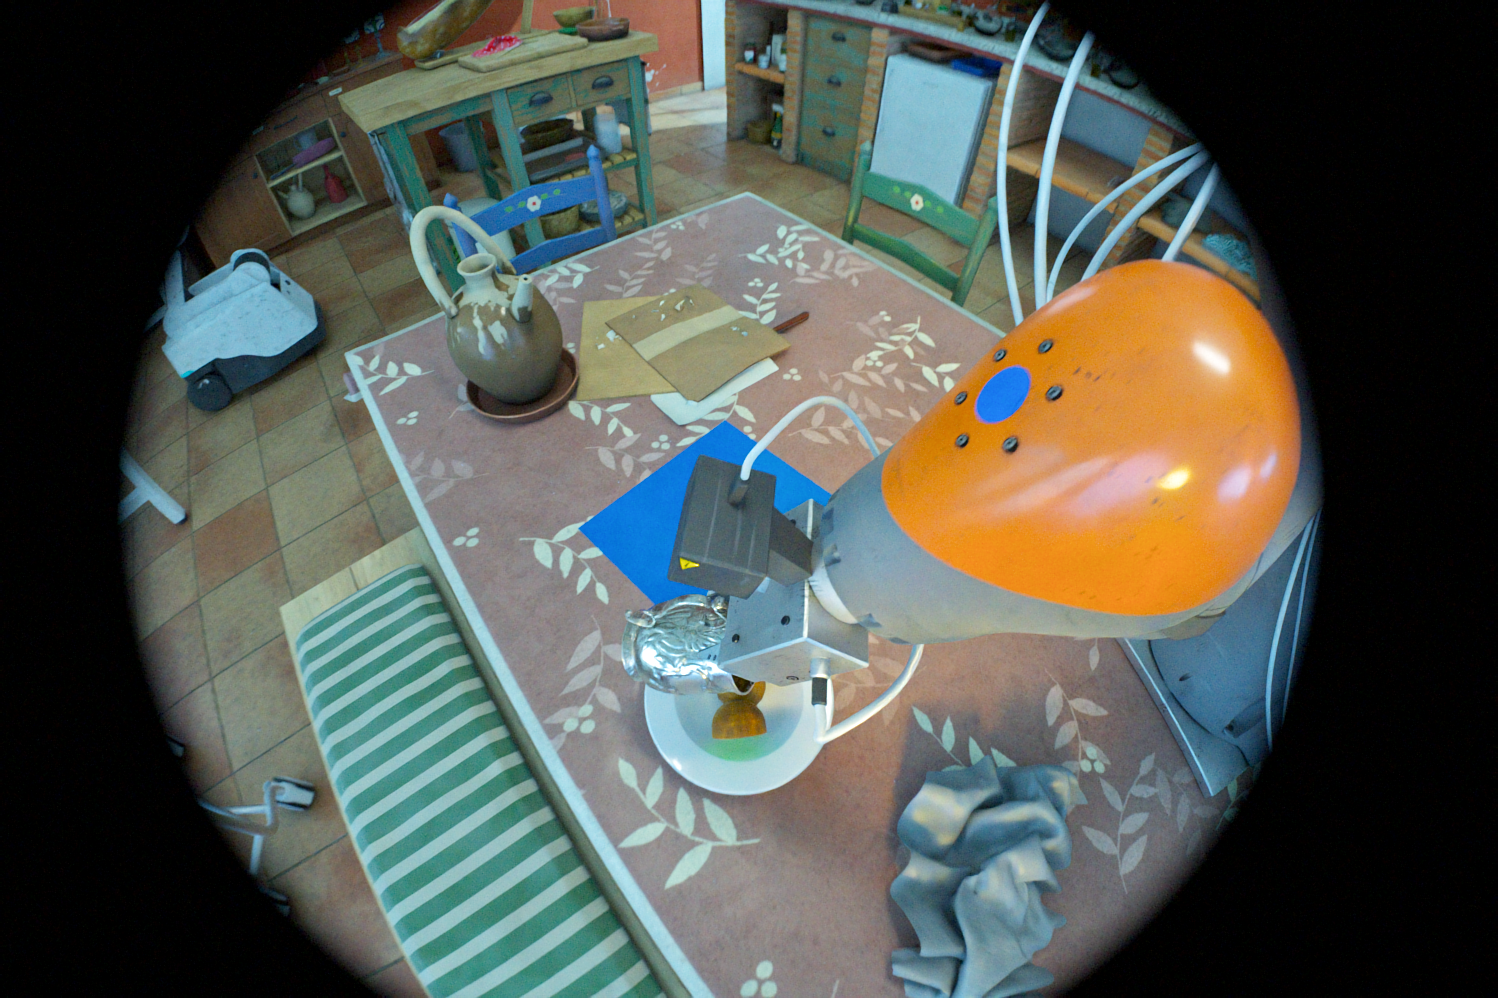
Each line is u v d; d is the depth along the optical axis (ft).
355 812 2.347
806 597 0.948
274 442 6.068
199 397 6.148
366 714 2.636
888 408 2.705
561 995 1.928
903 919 1.457
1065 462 0.520
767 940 1.434
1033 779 1.525
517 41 5.864
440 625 2.964
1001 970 1.197
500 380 2.444
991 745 1.750
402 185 6.933
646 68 12.268
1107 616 0.586
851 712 1.837
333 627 2.943
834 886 1.522
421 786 2.426
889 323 3.122
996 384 0.620
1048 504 0.542
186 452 6.047
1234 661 1.536
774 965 1.392
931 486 0.677
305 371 6.859
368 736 2.565
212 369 6.007
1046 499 0.542
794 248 3.636
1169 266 0.515
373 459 5.843
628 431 2.646
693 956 1.401
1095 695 1.829
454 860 2.235
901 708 1.839
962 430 0.647
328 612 3.039
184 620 4.640
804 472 2.470
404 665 2.791
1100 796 1.624
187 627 4.596
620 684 1.907
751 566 0.834
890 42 7.280
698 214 3.930
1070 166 6.755
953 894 1.474
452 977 1.940
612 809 1.649
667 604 1.284
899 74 7.423
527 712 1.831
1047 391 0.547
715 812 1.656
